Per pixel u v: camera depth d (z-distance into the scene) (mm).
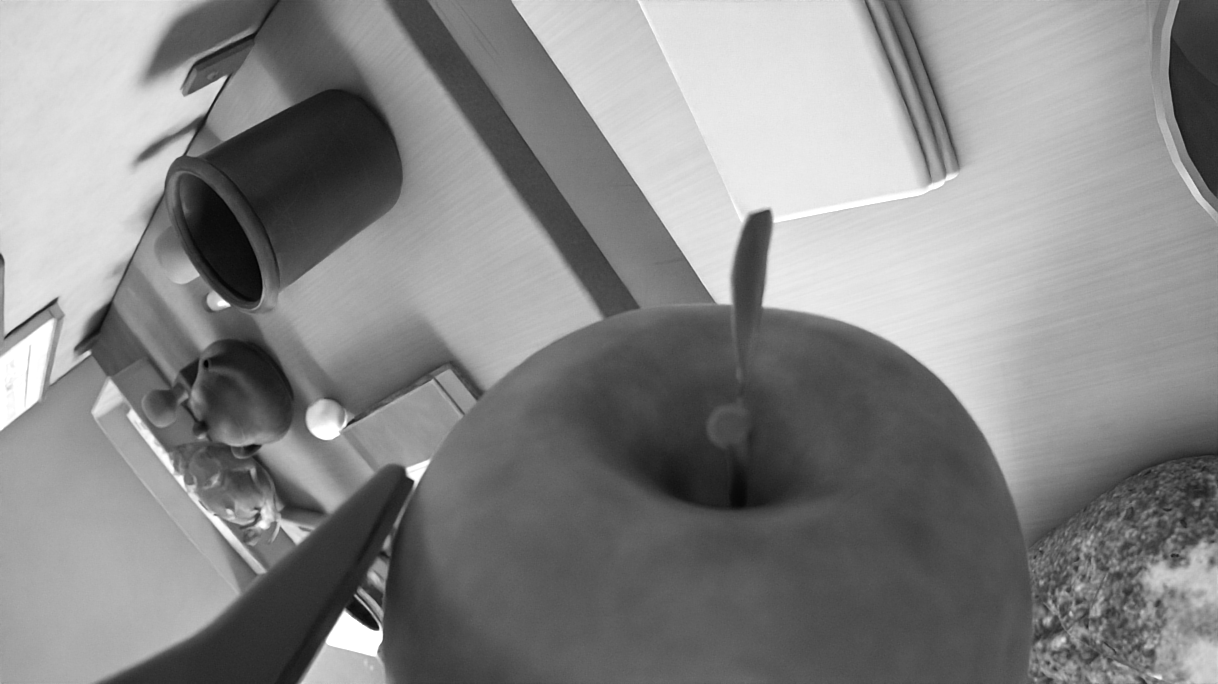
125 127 384
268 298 342
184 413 818
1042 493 304
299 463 711
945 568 50
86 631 913
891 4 226
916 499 55
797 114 239
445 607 52
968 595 50
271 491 768
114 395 922
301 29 378
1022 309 266
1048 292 257
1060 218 241
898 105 221
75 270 565
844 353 71
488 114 365
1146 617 222
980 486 59
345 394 573
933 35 231
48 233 434
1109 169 223
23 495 904
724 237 319
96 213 480
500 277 404
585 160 405
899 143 226
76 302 667
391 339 493
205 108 463
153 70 345
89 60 281
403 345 489
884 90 220
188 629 1016
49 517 922
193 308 653
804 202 255
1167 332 239
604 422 66
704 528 52
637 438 67
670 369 71
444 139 369
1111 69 206
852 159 238
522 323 415
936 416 65
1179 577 218
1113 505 258
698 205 316
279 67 404
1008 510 60
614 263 401
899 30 229
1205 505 224
